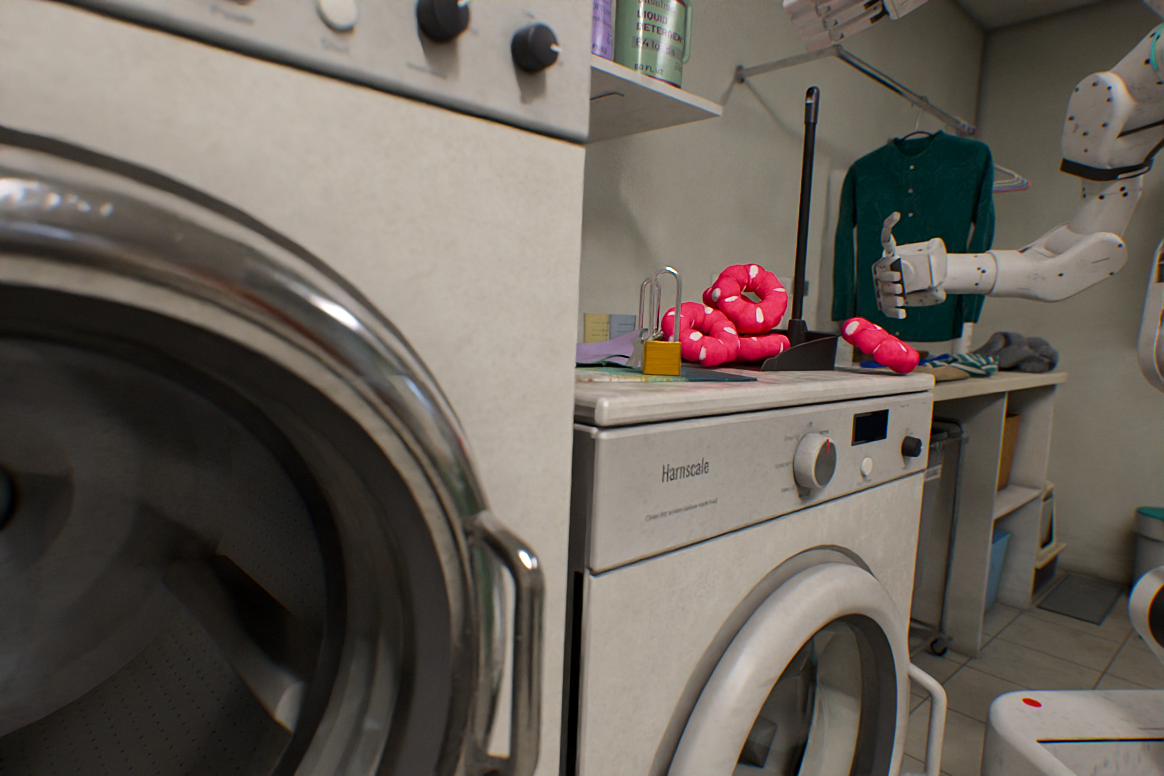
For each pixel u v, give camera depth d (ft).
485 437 1.538
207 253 0.984
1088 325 9.882
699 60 6.139
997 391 6.479
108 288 0.917
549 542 1.706
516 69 1.473
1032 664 7.234
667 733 2.180
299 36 1.166
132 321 0.968
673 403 1.962
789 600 2.399
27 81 0.947
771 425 2.335
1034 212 10.297
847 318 7.767
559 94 1.560
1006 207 10.557
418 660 1.386
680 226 6.202
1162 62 3.436
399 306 1.361
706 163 6.359
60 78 0.970
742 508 2.267
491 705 1.439
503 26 1.439
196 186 1.097
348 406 1.167
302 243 1.219
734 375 2.575
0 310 0.883
